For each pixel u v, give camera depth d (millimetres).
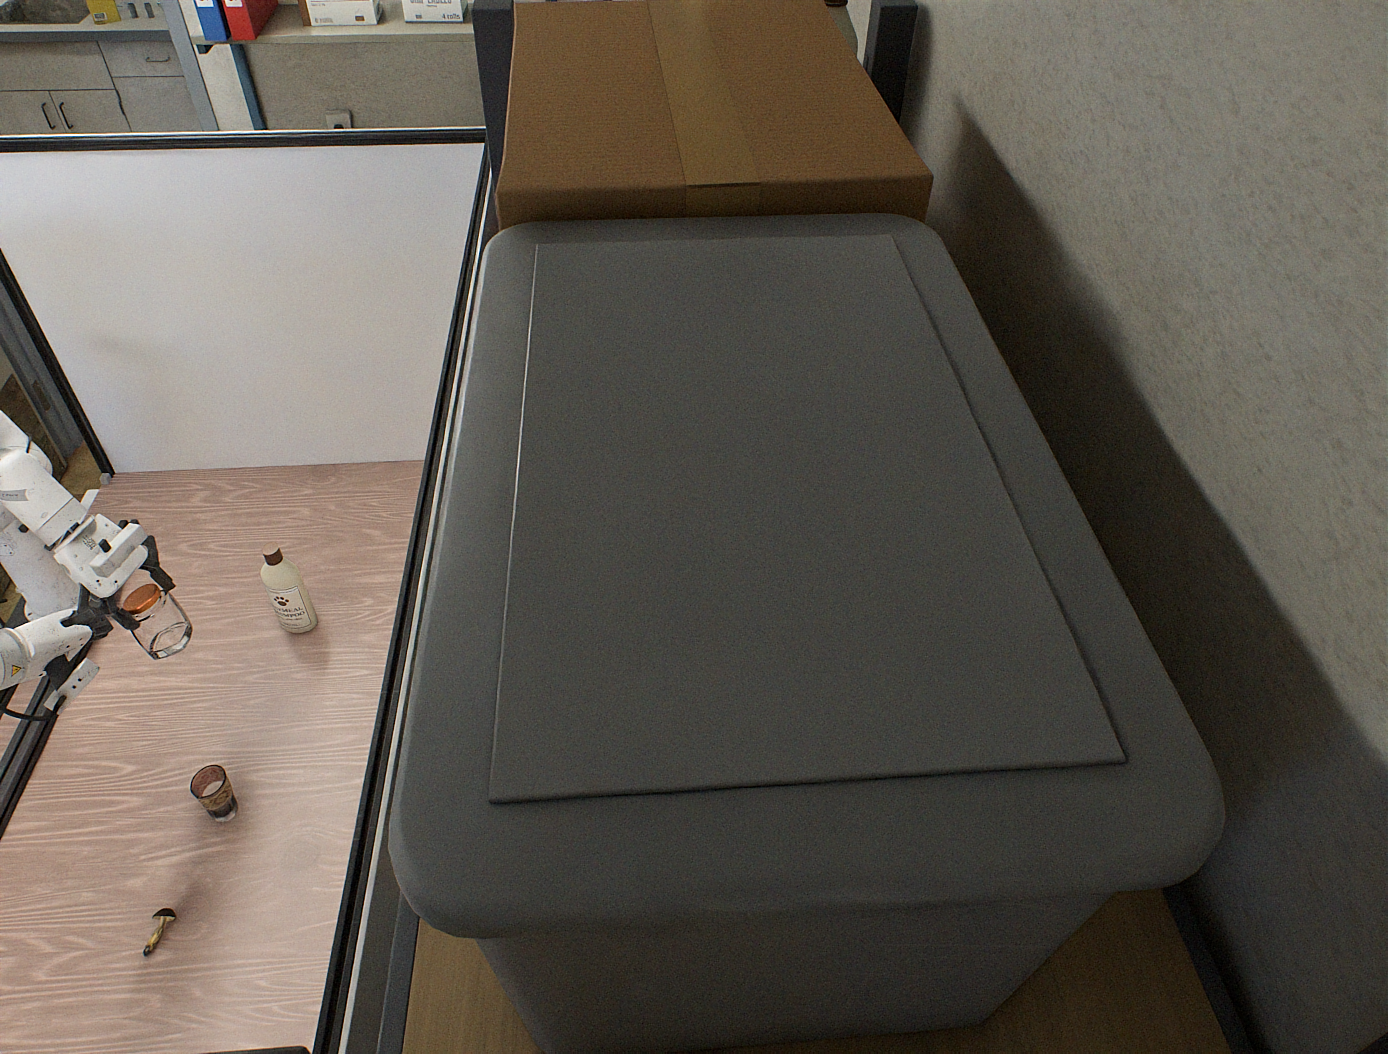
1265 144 440
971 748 318
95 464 3437
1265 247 442
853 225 579
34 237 1818
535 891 284
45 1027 1372
